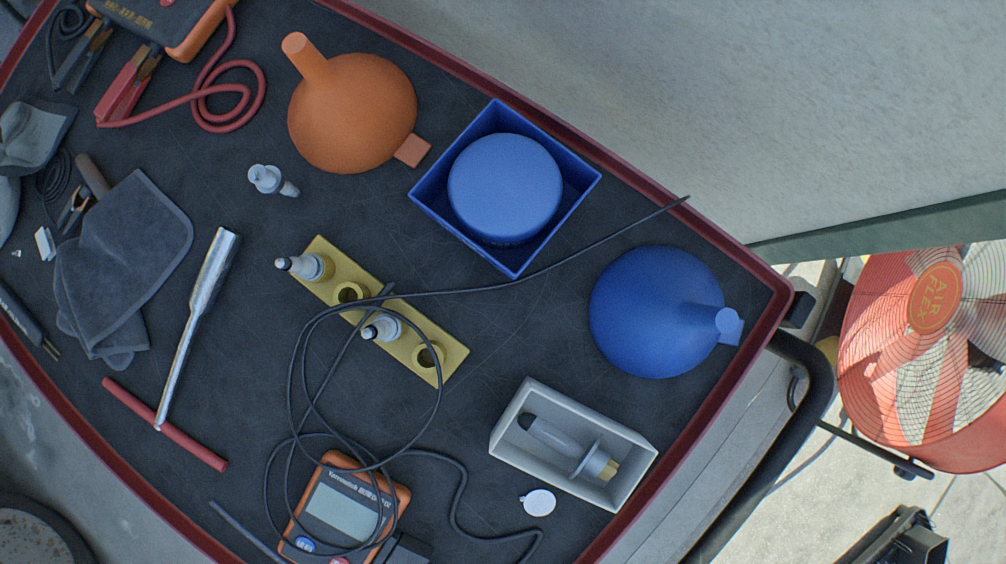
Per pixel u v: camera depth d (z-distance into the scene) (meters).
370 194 0.407
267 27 0.413
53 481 1.221
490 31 0.768
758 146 0.600
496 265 0.351
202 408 0.400
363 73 0.355
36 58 0.414
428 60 0.412
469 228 0.342
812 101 0.446
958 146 0.331
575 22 0.601
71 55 0.376
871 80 0.356
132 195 0.396
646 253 0.386
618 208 0.407
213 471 0.398
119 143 0.409
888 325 1.133
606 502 0.360
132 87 0.394
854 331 1.124
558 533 0.397
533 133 0.351
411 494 0.398
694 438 0.382
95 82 0.412
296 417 0.400
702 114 0.623
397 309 0.398
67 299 0.374
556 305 0.404
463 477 0.394
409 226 0.406
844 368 1.073
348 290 0.395
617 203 0.407
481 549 0.397
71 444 1.227
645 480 0.400
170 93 0.411
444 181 0.389
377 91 0.364
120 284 0.387
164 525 1.220
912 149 0.387
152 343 0.402
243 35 0.413
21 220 0.407
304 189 0.407
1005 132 0.269
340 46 0.412
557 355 0.403
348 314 0.398
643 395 0.401
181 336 0.388
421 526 0.397
